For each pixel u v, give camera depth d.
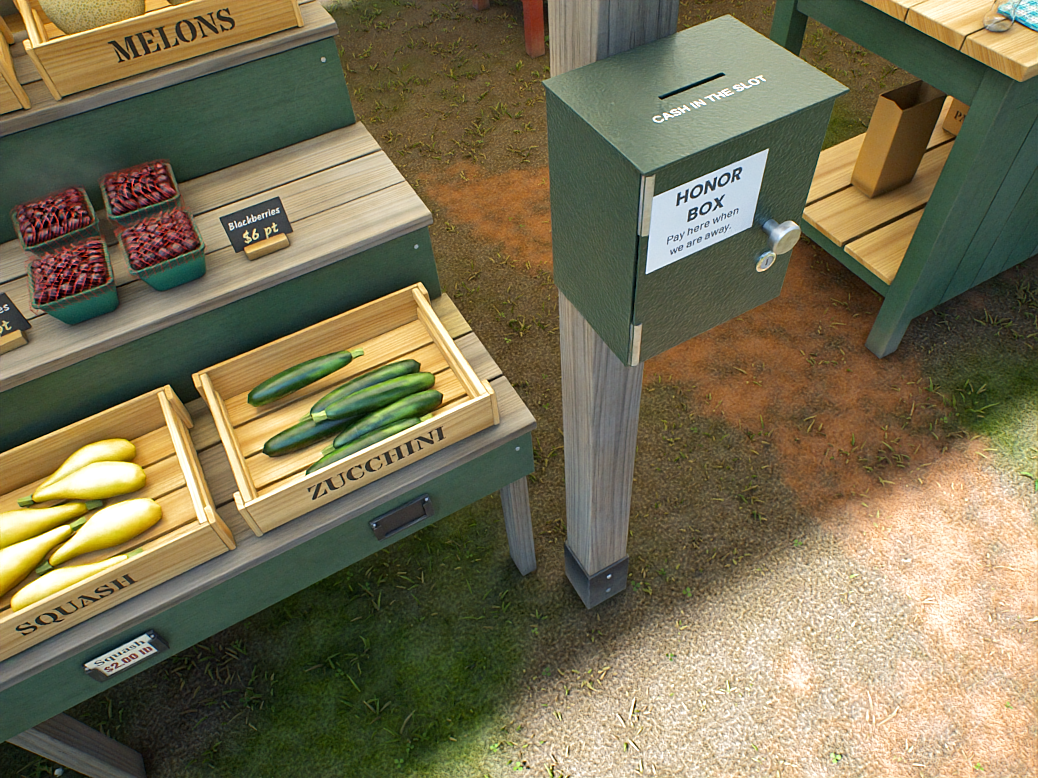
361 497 1.203
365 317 1.362
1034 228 2.012
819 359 2.087
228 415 1.301
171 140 1.347
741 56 0.683
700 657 1.607
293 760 1.529
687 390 2.047
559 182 0.743
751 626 1.642
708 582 1.709
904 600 1.659
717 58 0.683
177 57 1.270
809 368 2.070
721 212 0.679
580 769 1.488
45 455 1.225
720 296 0.775
